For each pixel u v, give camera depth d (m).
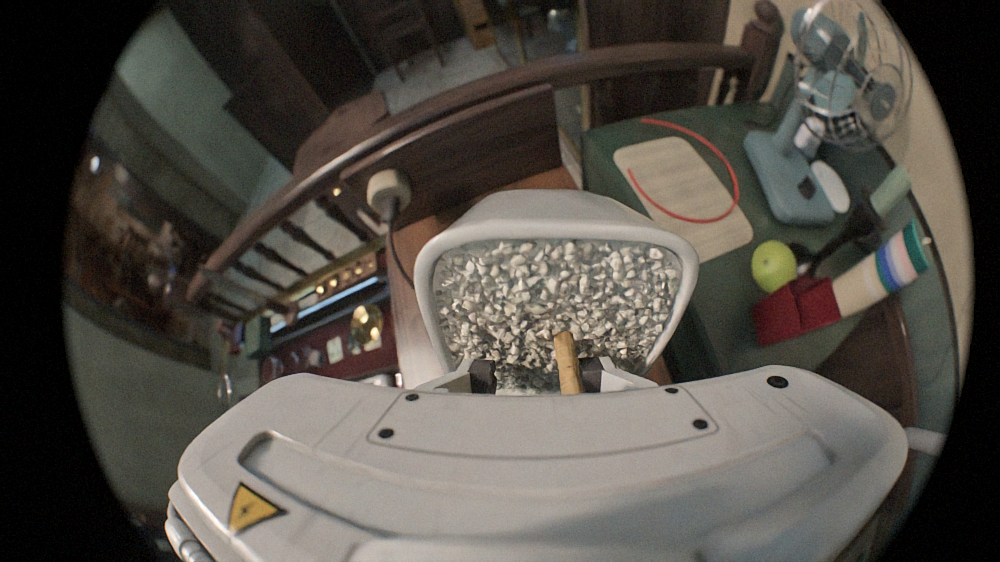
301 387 0.073
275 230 1.383
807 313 0.229
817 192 0.270
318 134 0.696
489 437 0.058
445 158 0.399
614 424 0.060
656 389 0.073
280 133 1.077
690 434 0.050
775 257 0.234
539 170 0.483
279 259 0.516
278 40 0.646
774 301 0.224
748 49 0.326
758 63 0.328
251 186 1.757
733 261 0.304
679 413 0.059
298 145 1.208
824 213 0.256
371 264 0.475
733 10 0.320
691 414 0.057
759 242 0.303
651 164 0.382
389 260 0.487
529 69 0.356
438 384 0.099
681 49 0.336
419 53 1.972
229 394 0.455
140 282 1.946
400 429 0.059
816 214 0.260
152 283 0.289
